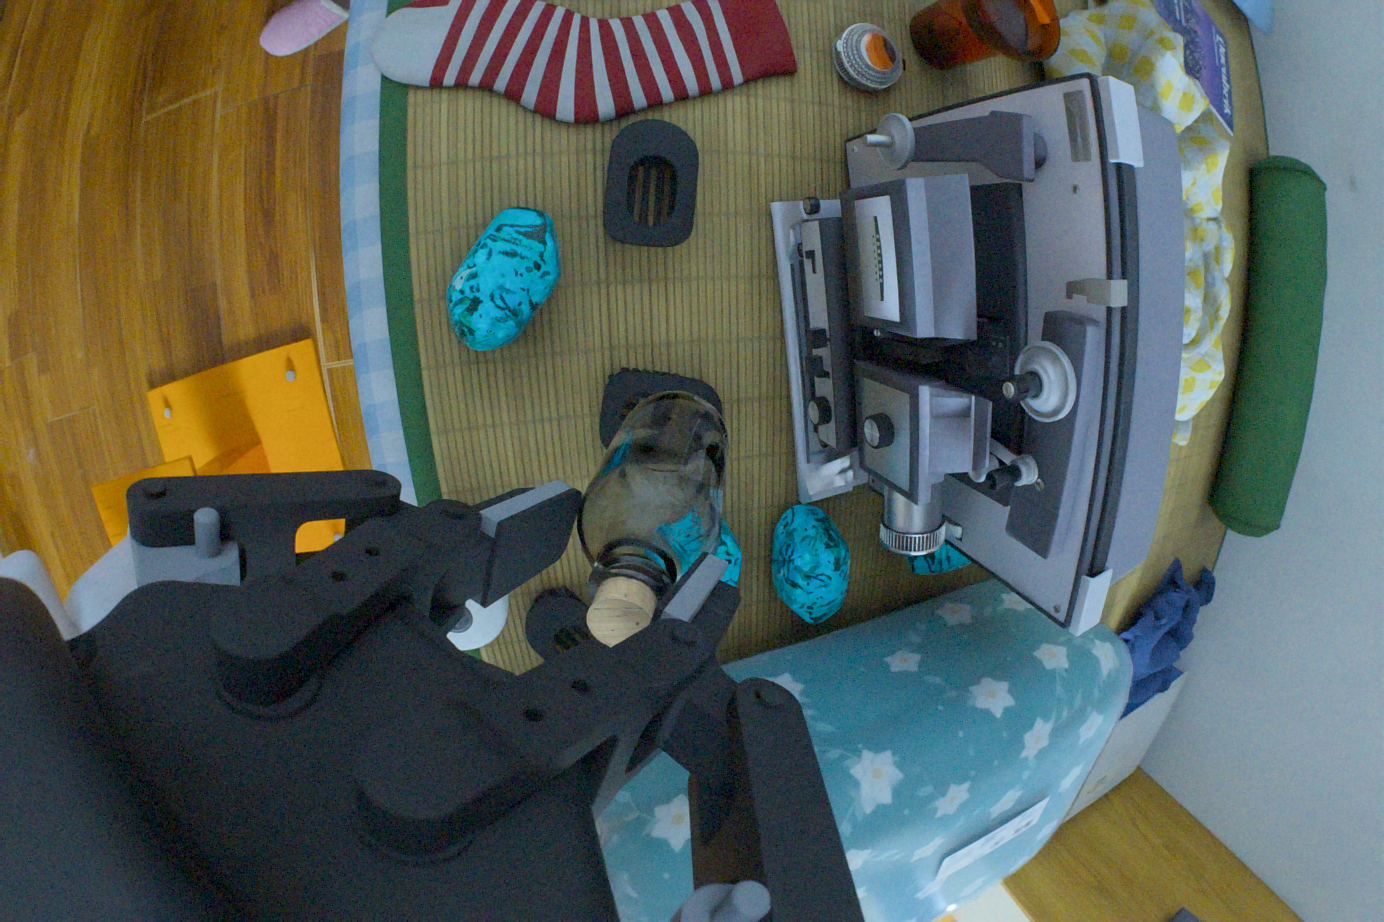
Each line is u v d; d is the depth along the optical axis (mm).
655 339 396
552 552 142
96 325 555
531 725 57
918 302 271
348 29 261
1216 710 896
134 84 433
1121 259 198
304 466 775
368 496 96
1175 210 214
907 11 357
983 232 262
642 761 88
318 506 87
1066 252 223
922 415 293
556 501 132
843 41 340
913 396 295
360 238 317
